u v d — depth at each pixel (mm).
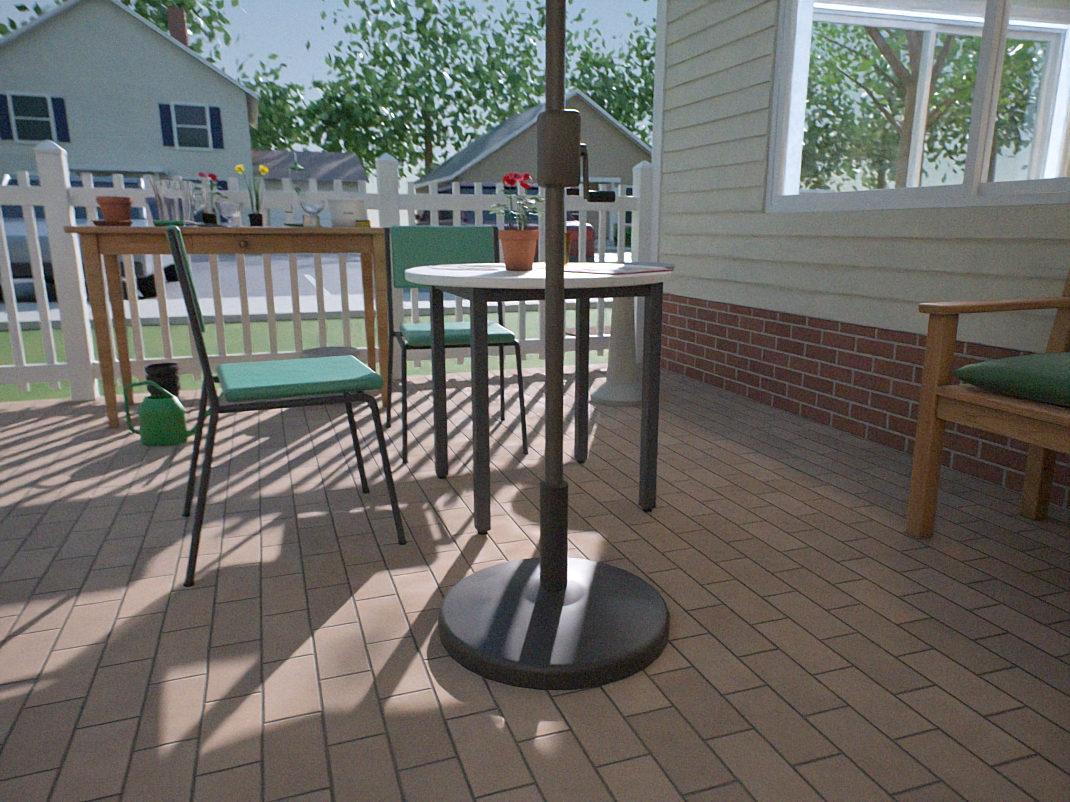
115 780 1230
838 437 3160
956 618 1720
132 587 1872
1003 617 1726
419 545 2102
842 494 2496
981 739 1323
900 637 1639
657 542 2119
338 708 1400
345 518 2298
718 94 3920
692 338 4316
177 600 1805
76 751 1299
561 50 1423
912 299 2856
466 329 2948
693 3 4083
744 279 3823
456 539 2141
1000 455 2562
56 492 2537
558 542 1622
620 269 2237
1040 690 1462
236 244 3336
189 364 3992
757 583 1879
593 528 2217
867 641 1623
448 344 2812
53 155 3594
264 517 2309
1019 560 2016
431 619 1709
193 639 1636
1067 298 2135
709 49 3968
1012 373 1902
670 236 4487
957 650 1592
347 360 2276
